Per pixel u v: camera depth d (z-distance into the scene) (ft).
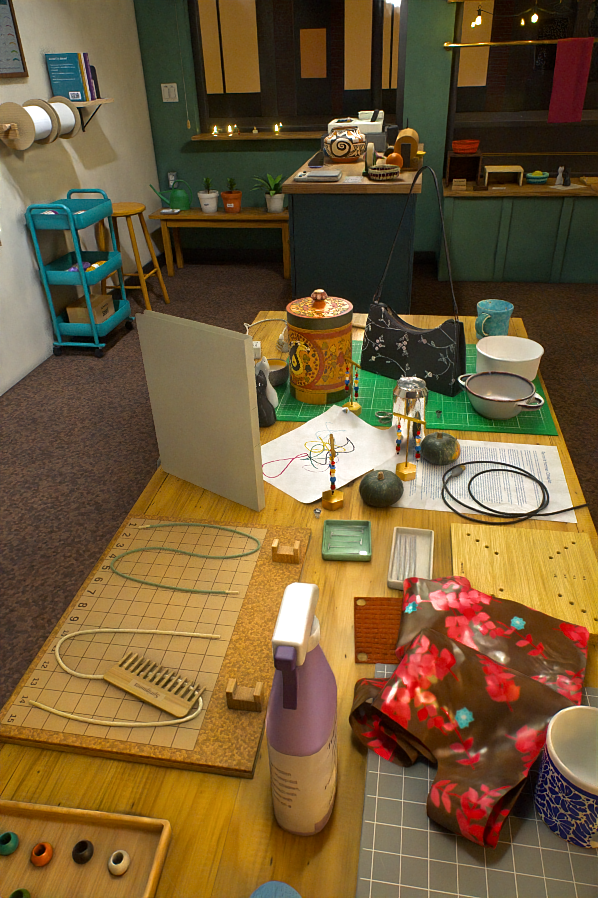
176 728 2.328
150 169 15.602
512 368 4.645
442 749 2.139
